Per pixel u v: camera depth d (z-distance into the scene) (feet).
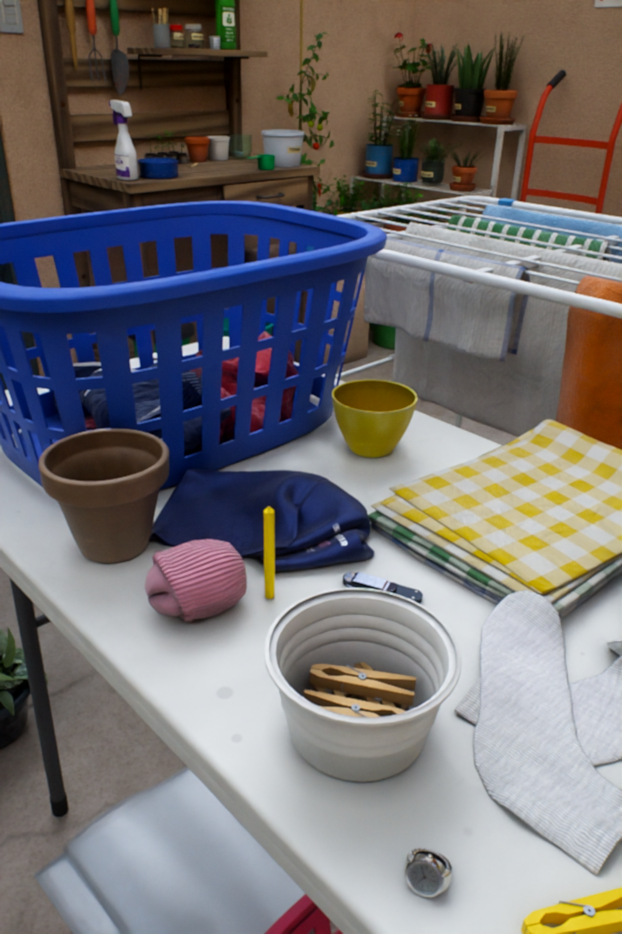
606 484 2.634
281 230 3.424
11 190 8.339
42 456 2.216
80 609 2.111
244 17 9.453
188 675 1.892
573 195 9.834
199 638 2.014
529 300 3.672
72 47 8.028
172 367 2.437
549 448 2.856
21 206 8.432
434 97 10.916
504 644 1.999
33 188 8.450
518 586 2.123
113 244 3.242
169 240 3.410
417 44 11.462
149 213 3.323
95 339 3.285
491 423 4.072
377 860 1.461
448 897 1.399
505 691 1.824
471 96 10.536
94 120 8.562
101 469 2.407
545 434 2.916
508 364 3.881
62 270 3.117
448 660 1.629
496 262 3.355
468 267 3.442
